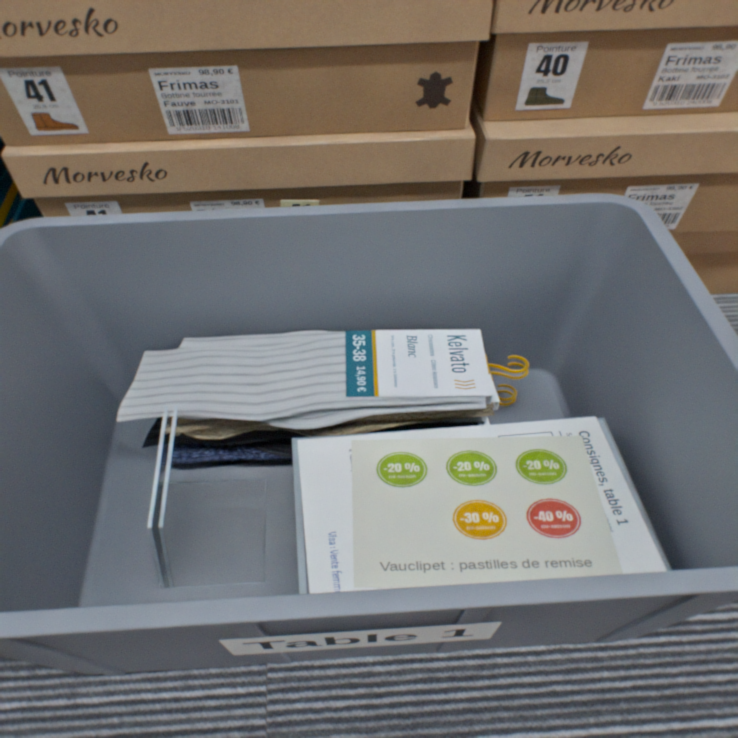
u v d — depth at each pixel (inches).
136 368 24.93
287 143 20.68
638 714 18.32
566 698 18.62
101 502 22.67
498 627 15.74
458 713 18.39
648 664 19.20
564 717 18.29
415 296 22.56
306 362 21.31
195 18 17.41
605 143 21.15
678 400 17.62
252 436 22.38
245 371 21.15
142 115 19.93
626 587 11.72
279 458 22.79
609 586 11.73
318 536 17.78
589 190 22.96
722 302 29.42
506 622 15.13
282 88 19.43
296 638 14.51
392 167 21.60
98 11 17.13
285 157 21.04
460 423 22.60
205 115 20.03
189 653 16.37
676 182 22.86
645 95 20.89
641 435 19.69
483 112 21.27
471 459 19.28
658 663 19.22
